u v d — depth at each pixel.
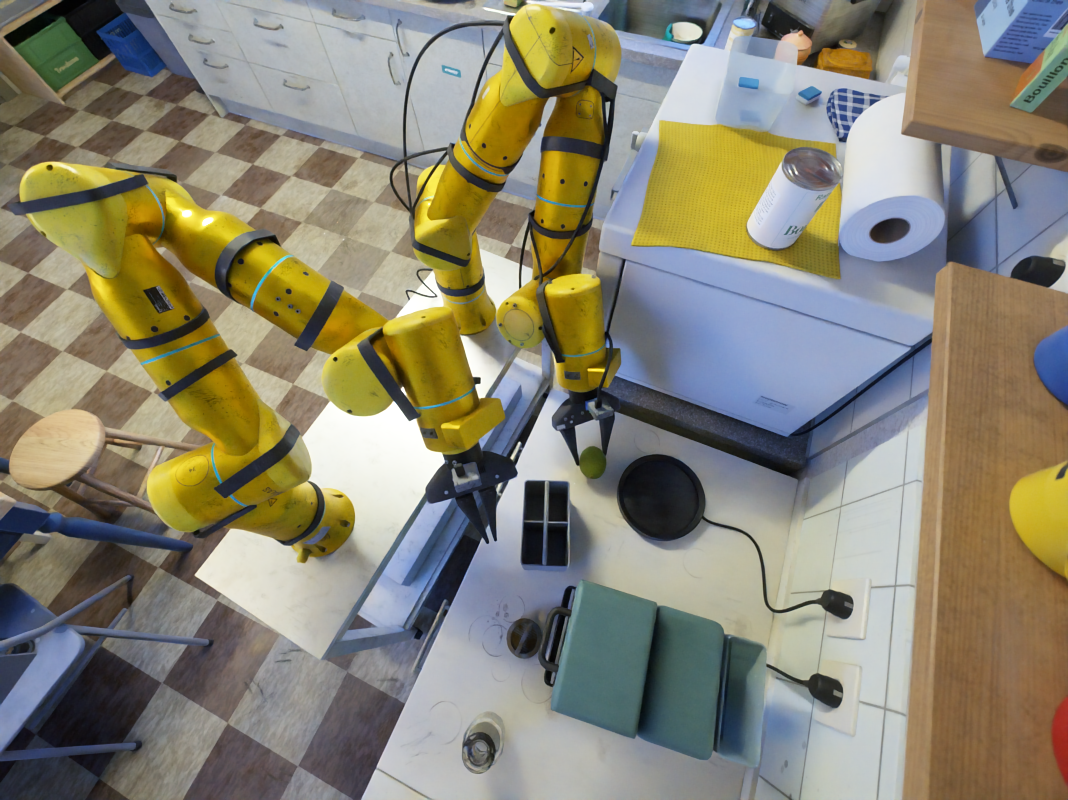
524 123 0.687
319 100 2.526
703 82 0.836
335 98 2.468
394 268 2.398
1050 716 0.256
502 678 0.810
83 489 1.714
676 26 1.882
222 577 0.994
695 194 0.708
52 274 2.426
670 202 0.702
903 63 1.243
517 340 0.812
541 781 0.745
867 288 0.625
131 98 3.103
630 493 0.934
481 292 1.165
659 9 1.901
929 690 0.264
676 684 0.597
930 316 0.603
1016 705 0.259
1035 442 0.327
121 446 1.881
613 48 0.660
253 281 0.619
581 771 0.750
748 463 0.973
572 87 0.641
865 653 0.596
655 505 0.922
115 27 3.216
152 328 0.586
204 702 1.566
